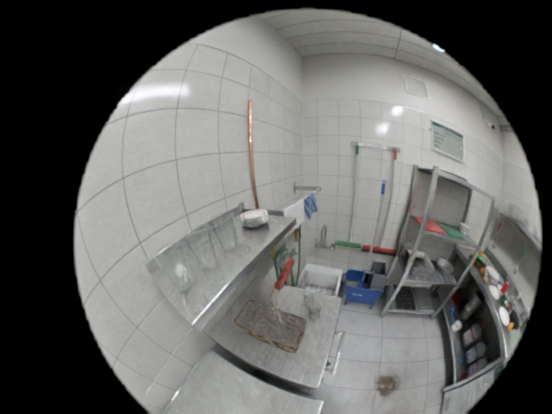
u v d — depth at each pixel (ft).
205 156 1.260
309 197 3.025
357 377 2.793
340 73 2.193
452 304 3.542
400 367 2.721
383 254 4.682
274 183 2.951
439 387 1.350
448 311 3.354
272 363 1.331
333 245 5.367
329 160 3.967
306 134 3.718
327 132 3.516
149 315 0.717
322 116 3.268
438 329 3.428
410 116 2.351
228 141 1.508
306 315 2.007
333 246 5.375
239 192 2.033
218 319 1.817
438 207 3.376
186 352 1.085
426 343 3.143
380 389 2.250
